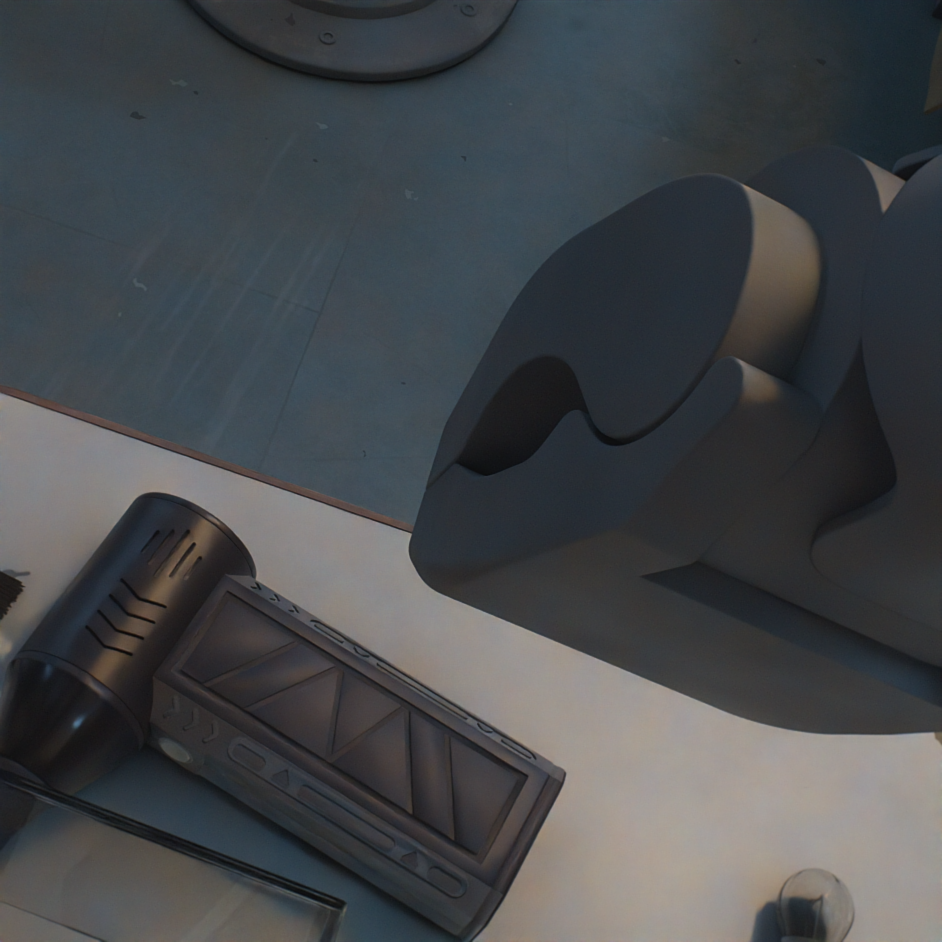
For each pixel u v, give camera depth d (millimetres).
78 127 1765
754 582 279
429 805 532
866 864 585
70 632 532
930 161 256
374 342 1689
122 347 1635
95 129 1767
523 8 1967
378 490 1602
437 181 1810
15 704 525
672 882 570
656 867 571
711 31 2001
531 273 1768
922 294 235
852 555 258
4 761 518
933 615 268
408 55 1864
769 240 262
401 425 1644
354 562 611
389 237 1760
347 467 1609
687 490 256
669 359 268
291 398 1638
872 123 1968
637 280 289
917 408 236
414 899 535
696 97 1941
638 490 260
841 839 588
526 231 1796
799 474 254
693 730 600
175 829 550
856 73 2007
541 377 320
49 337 1627
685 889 569
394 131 1836
